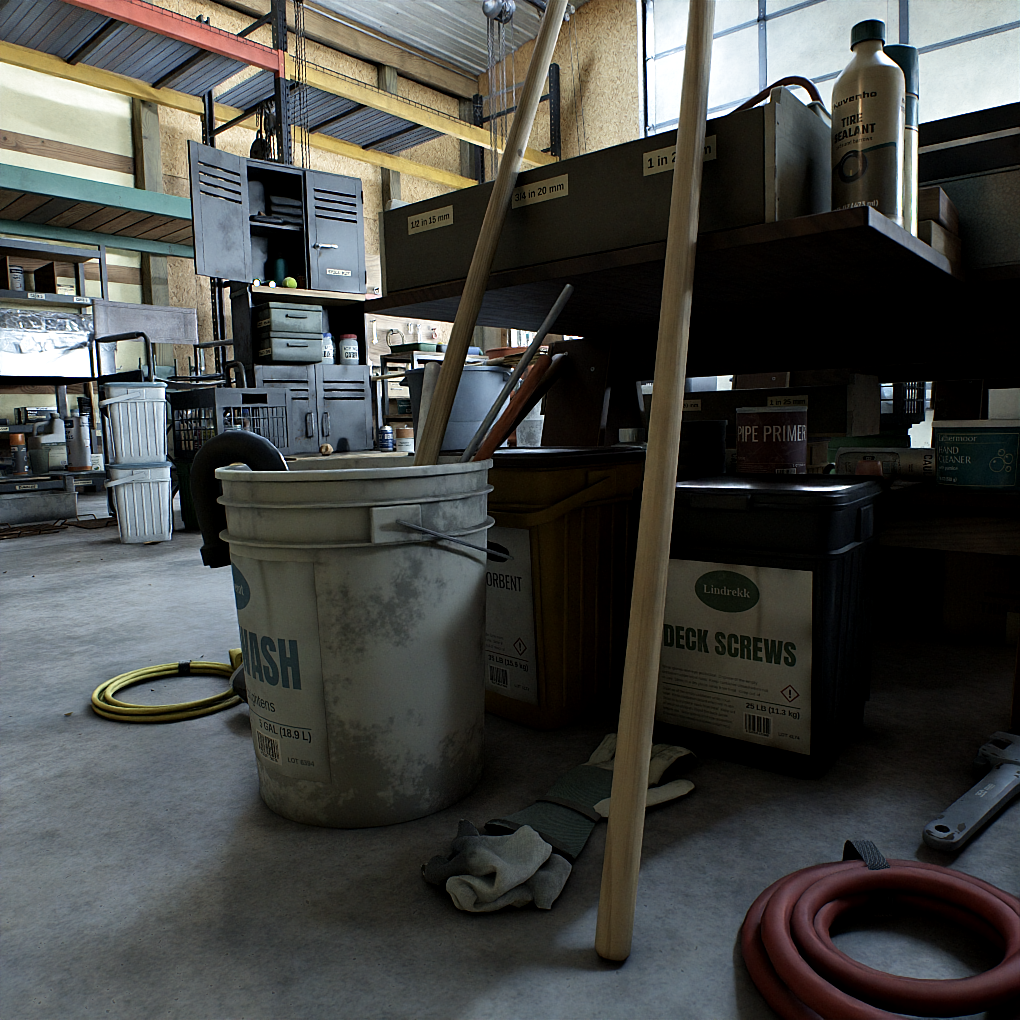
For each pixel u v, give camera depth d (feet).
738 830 2.512
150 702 3.862
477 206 3.256
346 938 2.024
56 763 3.149
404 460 3.331
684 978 1.840
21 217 16.155
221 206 10.860
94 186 14.430
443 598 2.604
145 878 2.314
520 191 3.106
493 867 2.081
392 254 3.607
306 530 2.434
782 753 2.881
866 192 2.515
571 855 2.382
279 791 2.666
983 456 3.336
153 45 16.694
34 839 2.545
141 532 9.558
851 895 2.007
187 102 19.058
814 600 2.731
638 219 2.792
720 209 2.596
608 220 2.870
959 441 3.392
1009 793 2.551
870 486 2.940
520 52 25.949
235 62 17.587
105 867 2.375
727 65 21.201
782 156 2.503
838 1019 1.526
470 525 2.691
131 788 2.917
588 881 2.257
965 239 3.263
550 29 3.152
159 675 4.221
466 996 1.803
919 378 6.052
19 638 5.146
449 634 2.643
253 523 2.509
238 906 2.170
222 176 10.850
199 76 18.261
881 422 7.970
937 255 2.846
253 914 2.133
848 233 2.306
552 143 24.894
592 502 3.379
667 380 2.273
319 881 2.289
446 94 27.072
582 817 2.565
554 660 3.340
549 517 3.158
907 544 3.654
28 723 3.599
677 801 2.721
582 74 24.474
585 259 2.848
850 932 1.982
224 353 20.399
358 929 2.061
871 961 1.869
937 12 17.749
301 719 2.552
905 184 2.723
